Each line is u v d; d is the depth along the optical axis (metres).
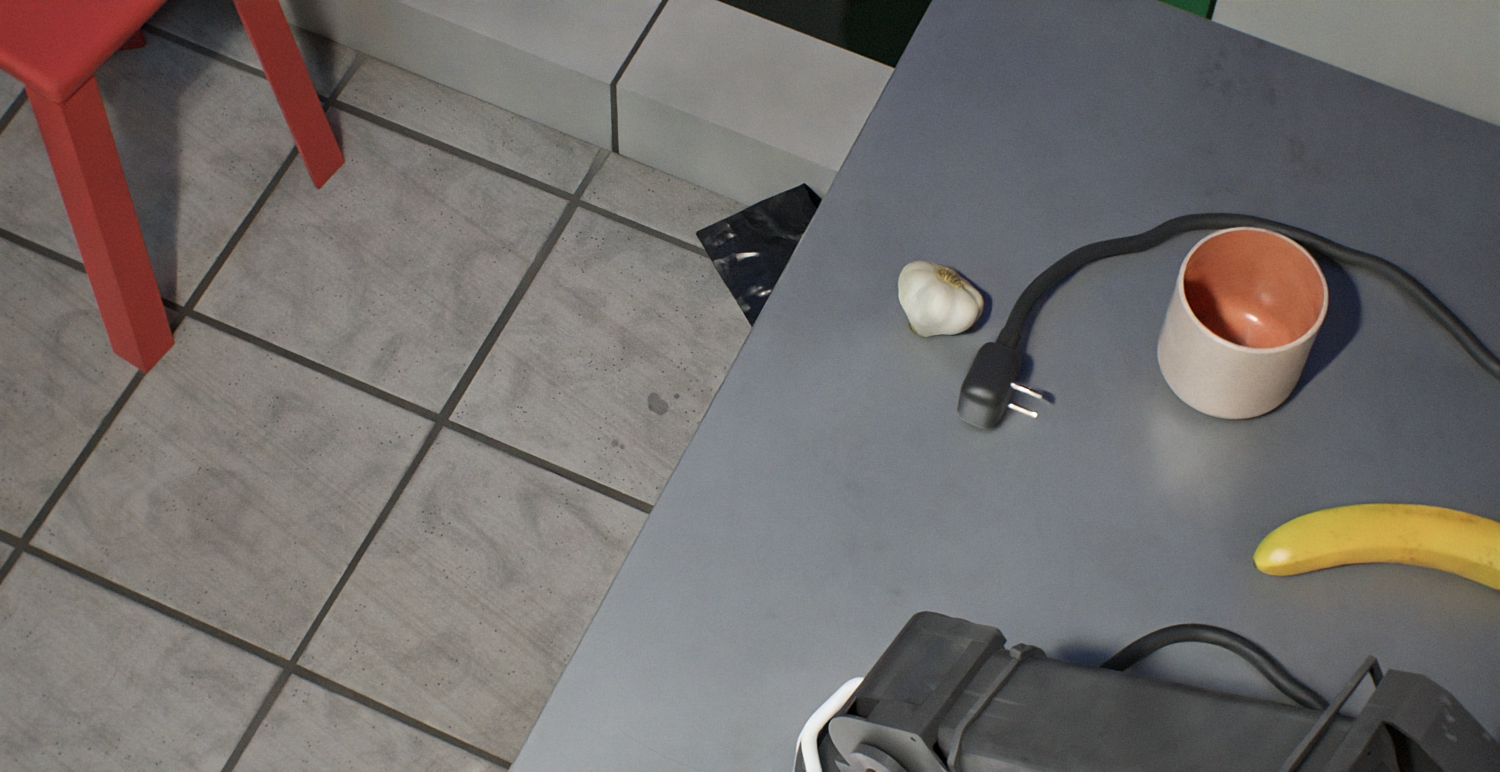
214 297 2.681
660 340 2.669
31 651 2.470
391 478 2.576
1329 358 1.416
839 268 1.438
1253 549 1.354
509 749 2.430
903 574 1.341
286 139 2.785
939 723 1.000
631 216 2.746
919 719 1.000
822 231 1.450
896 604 1.332
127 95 2.811
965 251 1.446
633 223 2.744
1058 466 1.377
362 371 2.640
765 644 1.319
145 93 2.813
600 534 2.550
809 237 1.448
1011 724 0.976
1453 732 0.864
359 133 2.792
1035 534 1.355
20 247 2.705
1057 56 1.518
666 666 1.311
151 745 2.424
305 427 2.603
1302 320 1.388
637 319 2.681
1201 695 0.930
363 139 2.788
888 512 1.360
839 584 1.337
